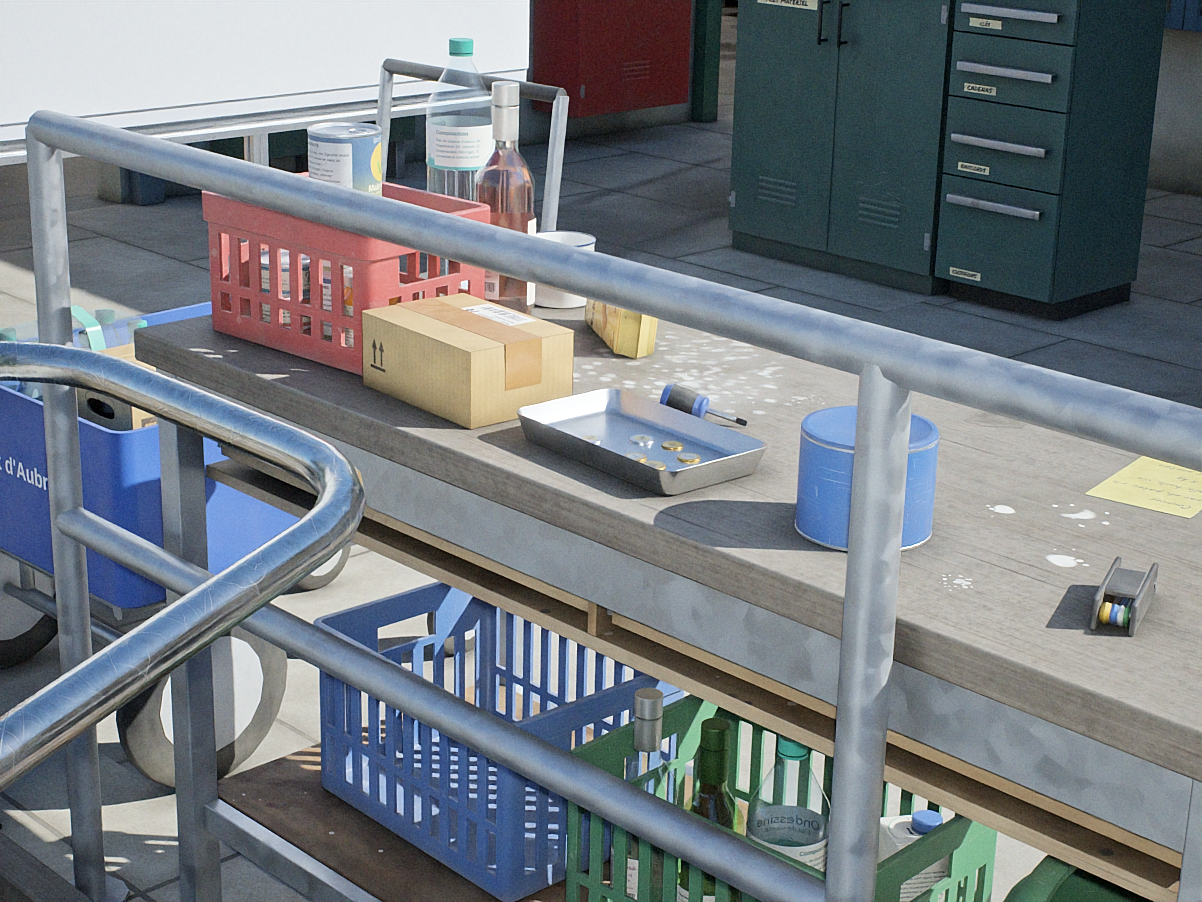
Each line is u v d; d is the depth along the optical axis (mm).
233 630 3051
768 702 1913
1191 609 1720
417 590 2716
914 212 6009
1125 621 1664
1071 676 1587
